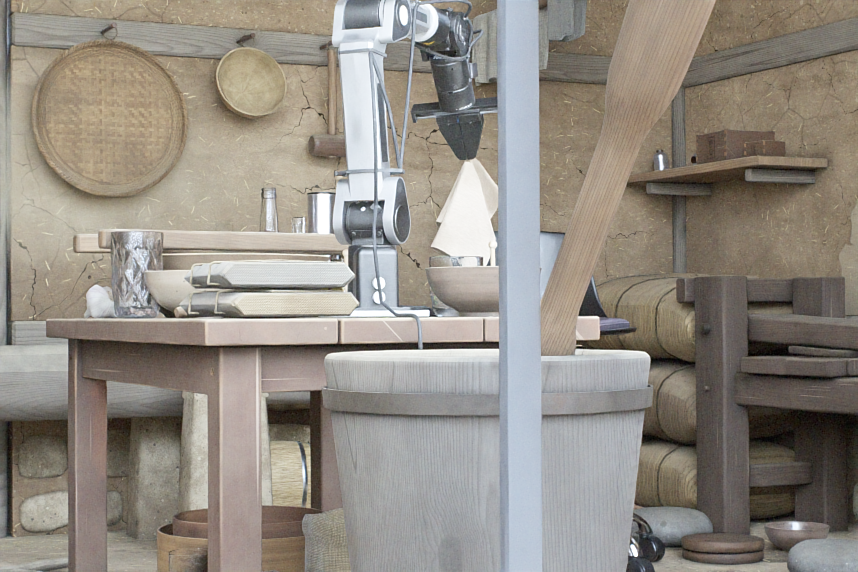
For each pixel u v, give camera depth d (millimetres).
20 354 3953
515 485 1047
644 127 1557
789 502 4590
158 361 2250
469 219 2561
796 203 4817
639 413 1781
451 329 2058
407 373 1685
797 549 3558
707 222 5226
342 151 4710
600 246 1642
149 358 2292
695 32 1498
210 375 1998
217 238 2541
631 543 3532
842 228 4629
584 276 1656
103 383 2674
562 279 1660
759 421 4530
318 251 2631
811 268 4753
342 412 1767
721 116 5158
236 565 1969
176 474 4362
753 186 5007
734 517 4246
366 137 2193
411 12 2308
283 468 4330
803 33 4766
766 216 4947
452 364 1665
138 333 2192
